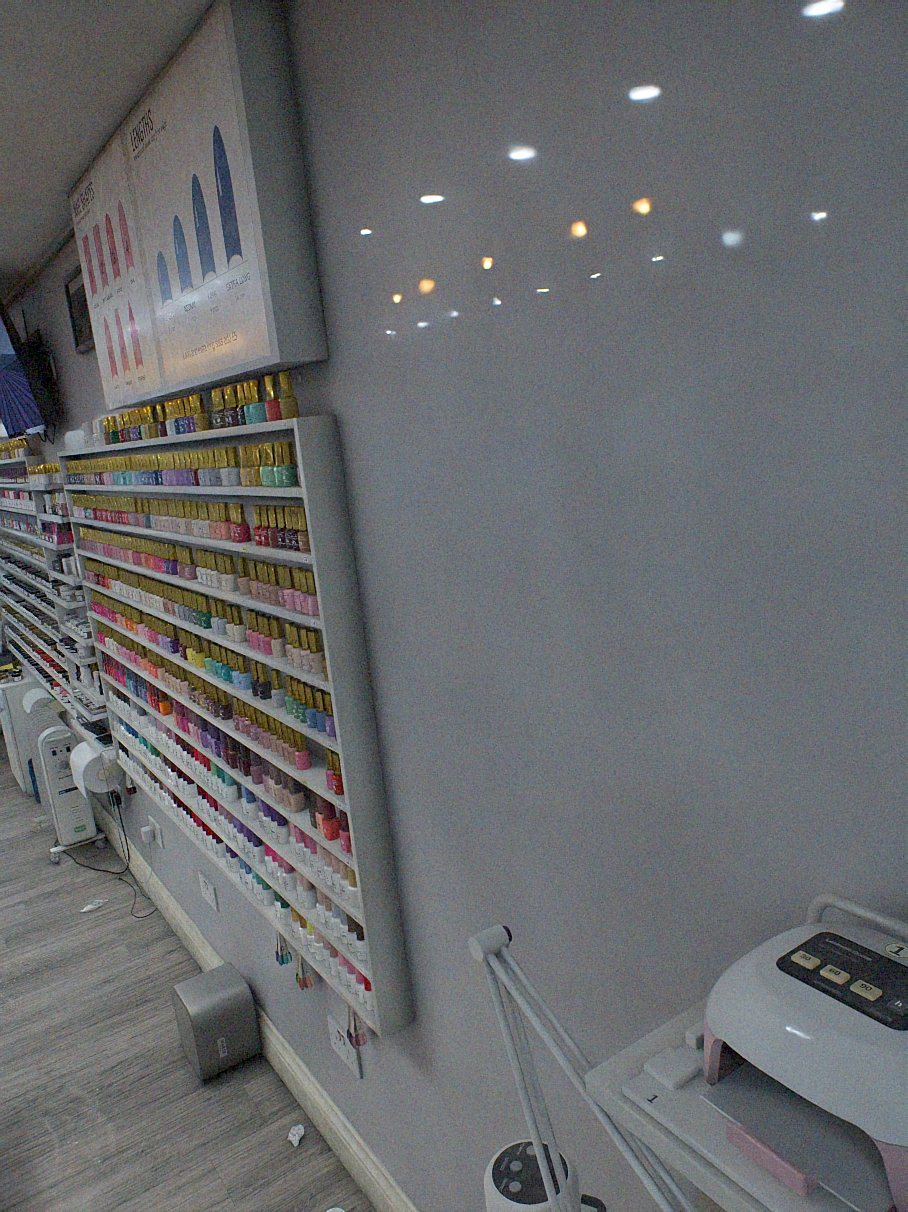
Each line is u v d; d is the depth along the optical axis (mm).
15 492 4282
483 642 1284
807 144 735
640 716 1041
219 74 1421
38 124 1815
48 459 3733
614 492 1002
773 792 900
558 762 1192
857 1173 640
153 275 1881
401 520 1408
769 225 778
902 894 802
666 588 966
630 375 947
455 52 1076
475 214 1106
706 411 874
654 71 845
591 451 1019
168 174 1692
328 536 1535
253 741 2034
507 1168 1182
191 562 2192
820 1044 646
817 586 811
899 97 668
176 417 2038
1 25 1390
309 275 1461
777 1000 687
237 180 1445
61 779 4049
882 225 698
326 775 1711
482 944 915
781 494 822
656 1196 757
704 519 903
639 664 1025
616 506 1004
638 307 919
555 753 1194
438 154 1143
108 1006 3020
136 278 1980
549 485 1093
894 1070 615
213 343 1675
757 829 928
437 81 1115
